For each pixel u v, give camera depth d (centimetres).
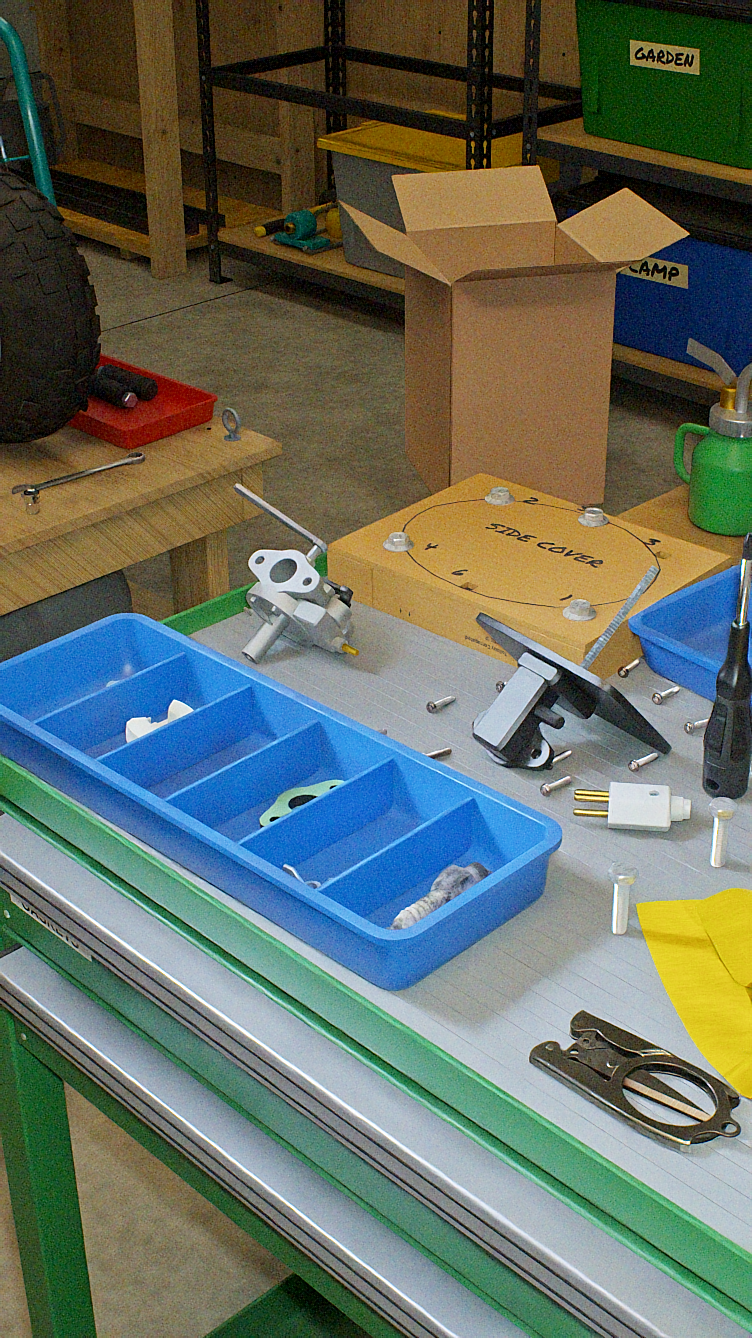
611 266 307.1
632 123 357.0
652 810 95.7
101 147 558.8
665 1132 75.9
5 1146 121.1
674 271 360.8
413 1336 84.4
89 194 500.7
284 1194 89.8
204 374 401.3
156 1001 91.5
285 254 438.9
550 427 327.9
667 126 350.9
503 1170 78.2
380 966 84.2
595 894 91.7
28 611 254.2
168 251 460.8
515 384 322.2
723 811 91.5
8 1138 120.1
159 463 242.2
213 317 435.8
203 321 433.2
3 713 100.2
